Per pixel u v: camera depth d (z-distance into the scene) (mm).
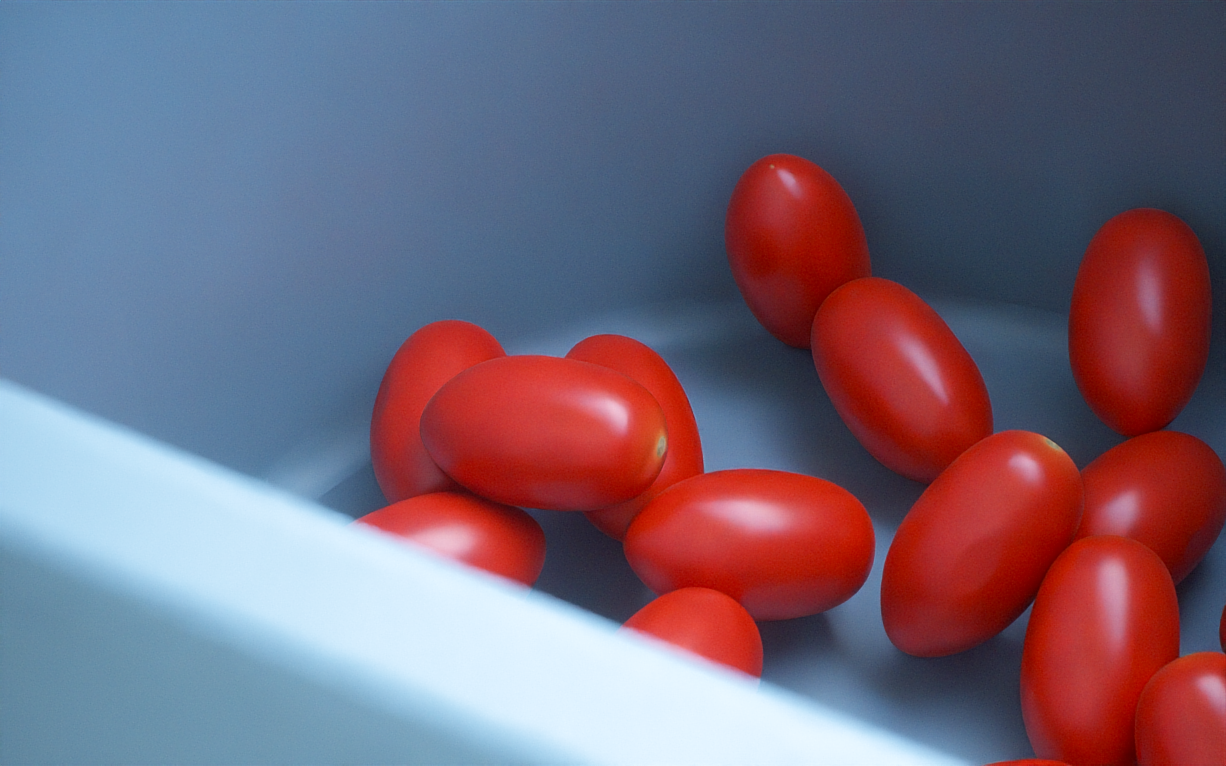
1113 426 490
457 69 490
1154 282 487
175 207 462
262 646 138
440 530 462
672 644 444
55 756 178
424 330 498
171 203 461
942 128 515
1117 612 445
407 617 138
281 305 494
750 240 506
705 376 534
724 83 510
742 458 519
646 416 460
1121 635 443
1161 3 485
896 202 527
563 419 457
